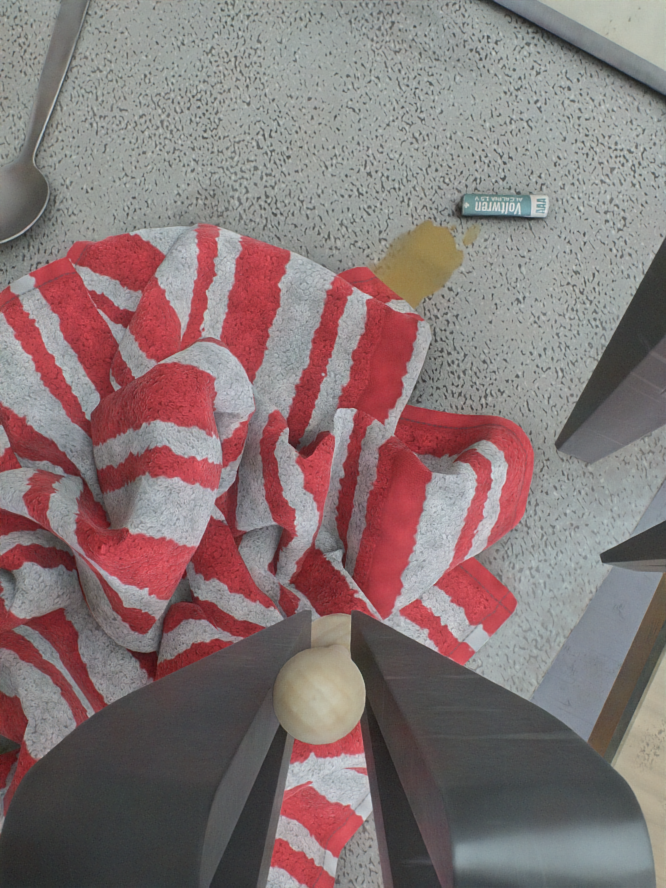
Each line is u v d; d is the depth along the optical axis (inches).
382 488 11.61
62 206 14.55
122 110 14.73
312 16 14.76
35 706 10.54
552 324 13.76
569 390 13.60
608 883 2.49
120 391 11.10
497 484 11.96
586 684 37.38
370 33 14.65
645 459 13.38
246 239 12.94
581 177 14.07
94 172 14.60
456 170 14.21
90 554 10.14
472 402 13.66
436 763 2.89
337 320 12.80
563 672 37.51
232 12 14.86
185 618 11.43
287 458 11.39
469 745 3.05
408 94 14.45
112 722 3.17
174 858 2.48
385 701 3.91
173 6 14.95
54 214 14.54
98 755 2.84
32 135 14.68
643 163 14.04
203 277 12.80
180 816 2.55
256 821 4.03
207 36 14.82
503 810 2.59
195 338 13.42
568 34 14.09
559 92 14.29
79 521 10.24
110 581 10.58
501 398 13.65
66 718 10.74
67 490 11.56
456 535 11.88
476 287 13.92
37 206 14.32
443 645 13.00
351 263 14.10
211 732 3.14
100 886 2.47
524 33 14.48
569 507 13.35
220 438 12.18
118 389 11.22
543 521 13.34
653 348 4.12
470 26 14.55
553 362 13.67
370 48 14.61
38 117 14.73
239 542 12.85
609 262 13.84
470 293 13.91
